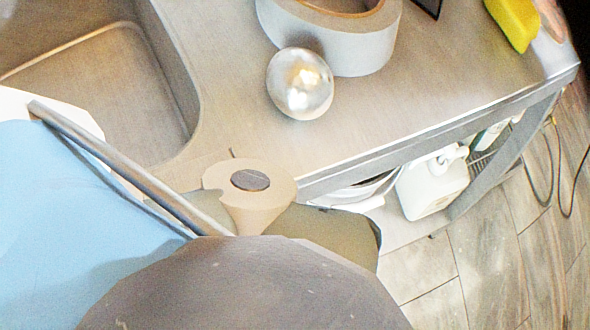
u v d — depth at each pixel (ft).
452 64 0.493
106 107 1.758
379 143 0.598
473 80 0.454
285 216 0.273
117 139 1.697
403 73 0.575
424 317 2.313
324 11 0.560
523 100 0.361
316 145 0.669
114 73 1.779
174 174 0.803
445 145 0.602
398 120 0.577
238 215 0.286
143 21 1.499
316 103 0.595
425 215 2.051
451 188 1.608
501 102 0.400
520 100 0.366
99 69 1.822
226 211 0.291
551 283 1.182
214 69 0.806
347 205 1.717
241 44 0.785
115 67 1.784
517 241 1.693
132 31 1.786
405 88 0.571
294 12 0.592
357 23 0.522
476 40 0.433
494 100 0.411
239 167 0.323
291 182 0.291
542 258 1.359
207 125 0.791
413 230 2.133
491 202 1.984
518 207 1.707
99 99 1.784
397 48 0.585
